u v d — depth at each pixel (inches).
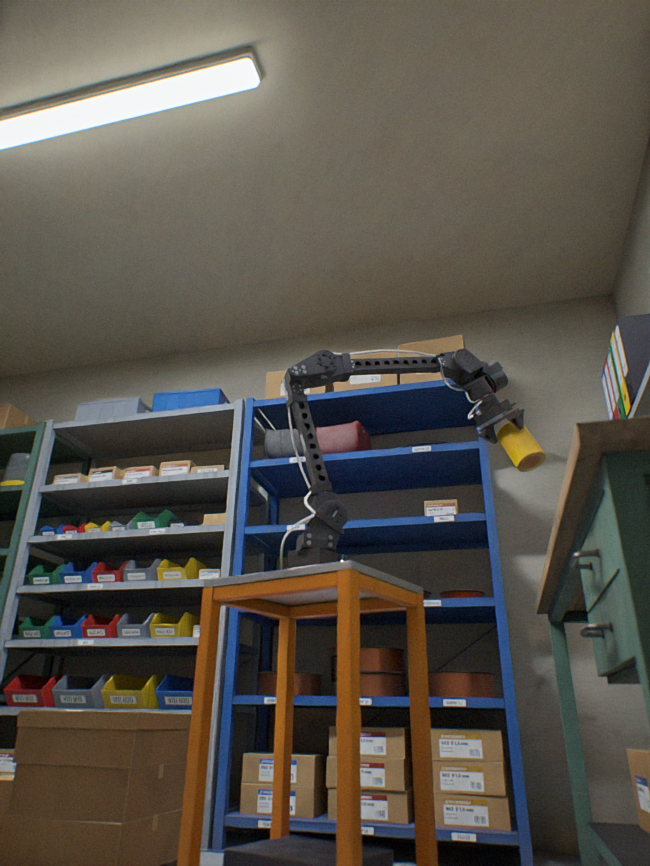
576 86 95.65
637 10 85.39
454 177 111.95
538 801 104.77
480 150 106.60
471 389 66.01
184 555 139.23
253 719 120.01
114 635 119.30
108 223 124.02
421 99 98.13
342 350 153.37
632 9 85.28
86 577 124.18
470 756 94.56
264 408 132.56
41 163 110.91
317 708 120.11
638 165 108.81
